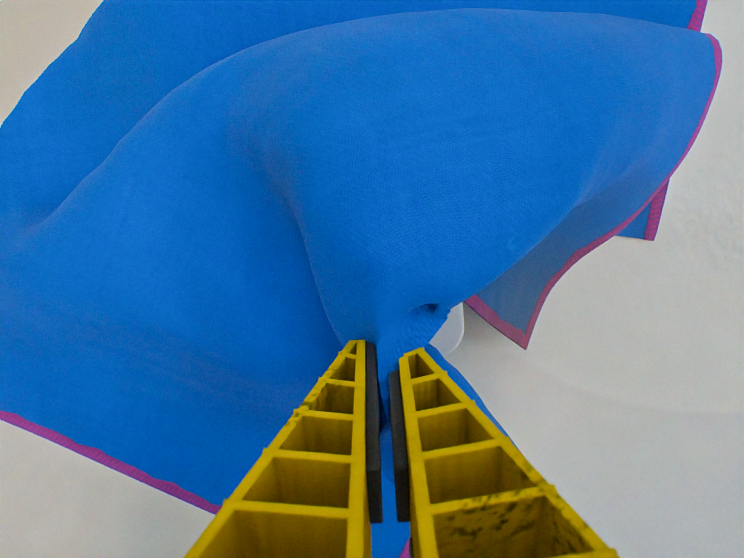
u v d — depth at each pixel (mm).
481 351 166
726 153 156
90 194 125
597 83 105
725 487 171
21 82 157
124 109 154
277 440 70
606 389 167
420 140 94
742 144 155
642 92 111
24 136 152
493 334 165
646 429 169
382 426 89
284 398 146
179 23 149
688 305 163
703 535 174
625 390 167
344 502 68
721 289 162
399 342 91
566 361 166
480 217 93
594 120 101
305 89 100
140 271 127
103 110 154
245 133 106
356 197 91
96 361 158
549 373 167
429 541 52
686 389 167
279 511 57
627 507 173
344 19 151
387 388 87
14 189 150
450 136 95
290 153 97
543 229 98
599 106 103
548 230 100
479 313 132
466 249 93
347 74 100
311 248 98
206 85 114
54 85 151
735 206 158
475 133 96
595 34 114
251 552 62
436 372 84
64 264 130
